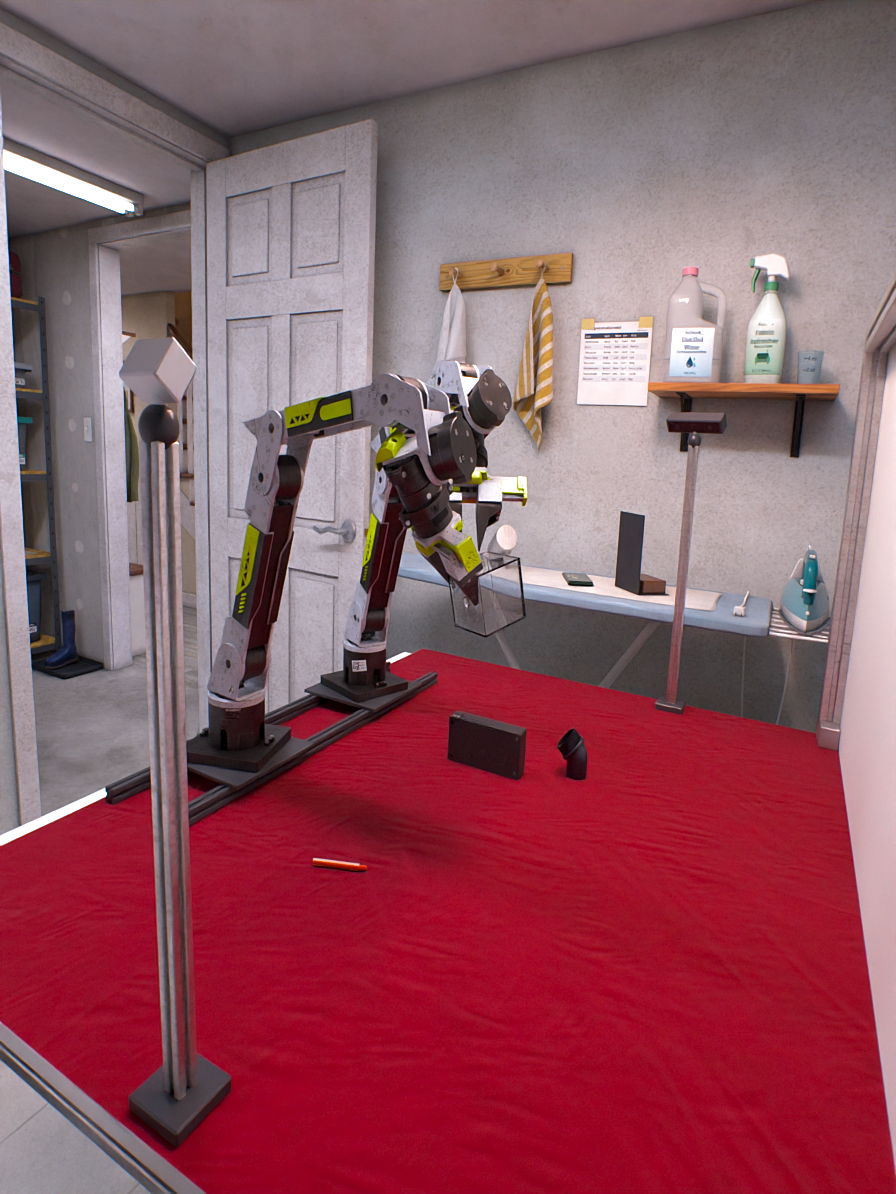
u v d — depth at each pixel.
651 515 1.990
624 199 1.920
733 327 1.824
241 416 2.556
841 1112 0.571
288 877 0.851
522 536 2.196
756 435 1.828
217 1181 0.492
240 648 1.055
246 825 0.961
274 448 0.960
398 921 0.783
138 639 4.349
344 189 2.198
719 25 1.752
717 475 1.889
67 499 4.090
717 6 1.685
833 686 1.357
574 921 0.799
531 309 2.018
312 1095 0.564
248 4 1.778
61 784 2.706
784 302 1.758
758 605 1.692
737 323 1.818
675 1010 0.673
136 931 0.739
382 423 0.852
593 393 2.026
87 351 3.835
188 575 5.633
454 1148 0.526
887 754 0.786
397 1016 0.649
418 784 1.110
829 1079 0.602
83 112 2.121
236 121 2.446
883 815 0.764
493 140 2.085
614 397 1.997
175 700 0.497
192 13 1.826
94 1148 1.325
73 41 1.980
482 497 1.024
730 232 1.799
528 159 2.039
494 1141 0.534
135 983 0.668
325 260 2.263
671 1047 0.629
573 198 1.989
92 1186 1.257
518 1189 0.499
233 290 2.501
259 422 0.976
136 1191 1.254
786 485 1.807
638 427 1.978
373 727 1.326
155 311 5.462
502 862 0.909
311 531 2.427
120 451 3.945
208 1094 0.544
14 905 0.766
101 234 3.637
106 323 3.776
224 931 0.749
